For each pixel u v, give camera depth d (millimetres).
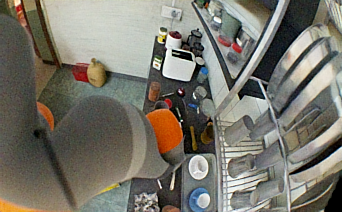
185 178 604
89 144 114
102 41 1663
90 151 111
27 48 83
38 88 1724
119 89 1971
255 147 423
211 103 794
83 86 1911
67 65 2065
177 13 1260
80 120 129
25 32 80
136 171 171
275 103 197
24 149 59
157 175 235
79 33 1591
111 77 2104
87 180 95
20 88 68
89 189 94
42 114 286
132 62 1867
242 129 309
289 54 140
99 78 1796
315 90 73
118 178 138
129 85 2046
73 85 1893
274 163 228
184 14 1280
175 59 936
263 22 443
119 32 1544
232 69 471
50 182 65
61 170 78
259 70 337
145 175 213
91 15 1395
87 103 155
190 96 981
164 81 1047
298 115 120
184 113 879
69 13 1369
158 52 1289
